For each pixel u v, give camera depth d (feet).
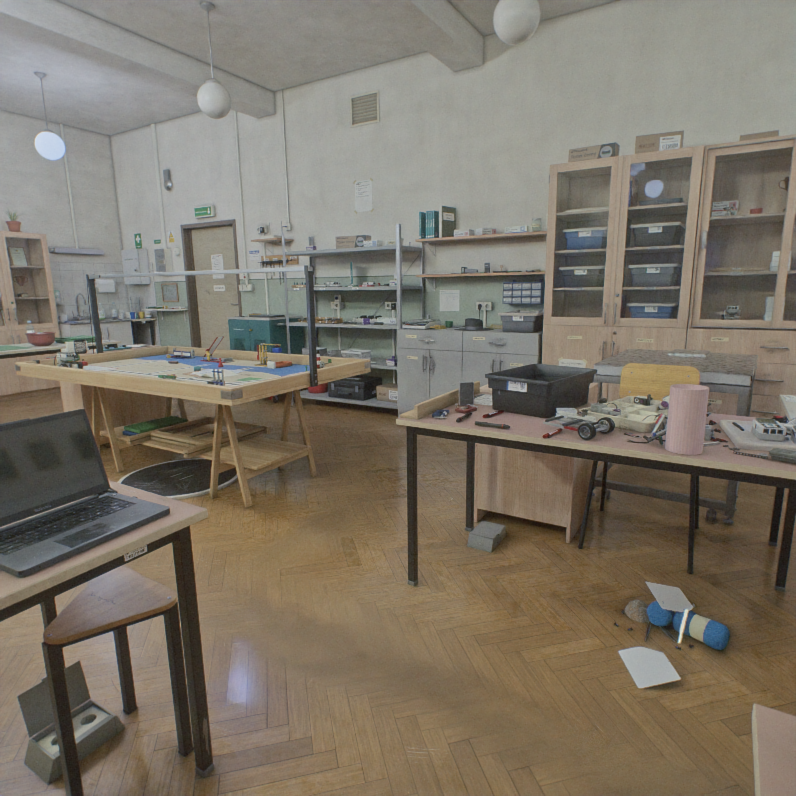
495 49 14.843
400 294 16.049
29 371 11.559
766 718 2.086
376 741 4.860
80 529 3.712
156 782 4.482
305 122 18.497
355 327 17.092
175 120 21.705
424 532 8.995
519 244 15.465
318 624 6.565
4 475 3.786
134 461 12.940
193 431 12.697
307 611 6.833
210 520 9.570
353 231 18.287
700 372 8.947
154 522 3.922
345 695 5.414
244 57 16.078
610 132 13.756
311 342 9.788
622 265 12.552
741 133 12.381
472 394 7.626
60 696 4.076
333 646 6.158
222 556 8.271
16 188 21.083
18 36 14.581
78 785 4.265
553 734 4.912
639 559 8.022
